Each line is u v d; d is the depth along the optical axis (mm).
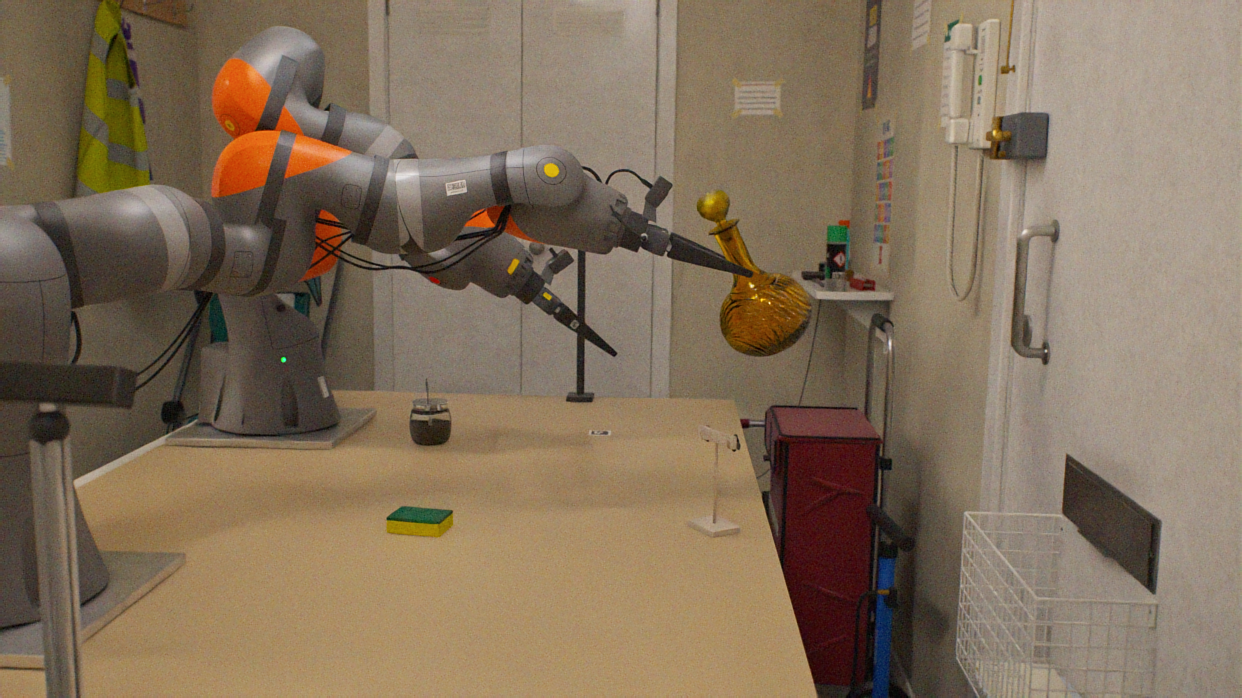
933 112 2415
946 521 2203
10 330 1140
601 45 3606
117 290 1333
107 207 1314
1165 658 1201
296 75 1737
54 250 1198
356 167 1521
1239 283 1059
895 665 2644
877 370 3049
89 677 1088
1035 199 1695
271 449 2011
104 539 1501
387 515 1627
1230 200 1081
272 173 1482
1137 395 1293
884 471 2352
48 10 2837
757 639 1203
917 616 2453
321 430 2104
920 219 2524
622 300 3724
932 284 2383
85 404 788
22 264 1150
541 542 1516
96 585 1261
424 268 1827
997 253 1826
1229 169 1084
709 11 3567
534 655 1154
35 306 1156
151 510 1634
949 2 2287
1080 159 1502
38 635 1150
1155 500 1236
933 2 2442
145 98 3349
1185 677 1152
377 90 3659
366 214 1519
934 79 2413
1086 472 1443
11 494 1183
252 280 1489
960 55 1954
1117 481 1346
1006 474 1813
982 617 1447
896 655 2662
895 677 2641
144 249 1321
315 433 2078
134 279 1331
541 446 2065
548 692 1071
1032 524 1671
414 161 1562
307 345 2107
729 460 1982
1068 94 1557
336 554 1455
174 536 1518
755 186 3638
